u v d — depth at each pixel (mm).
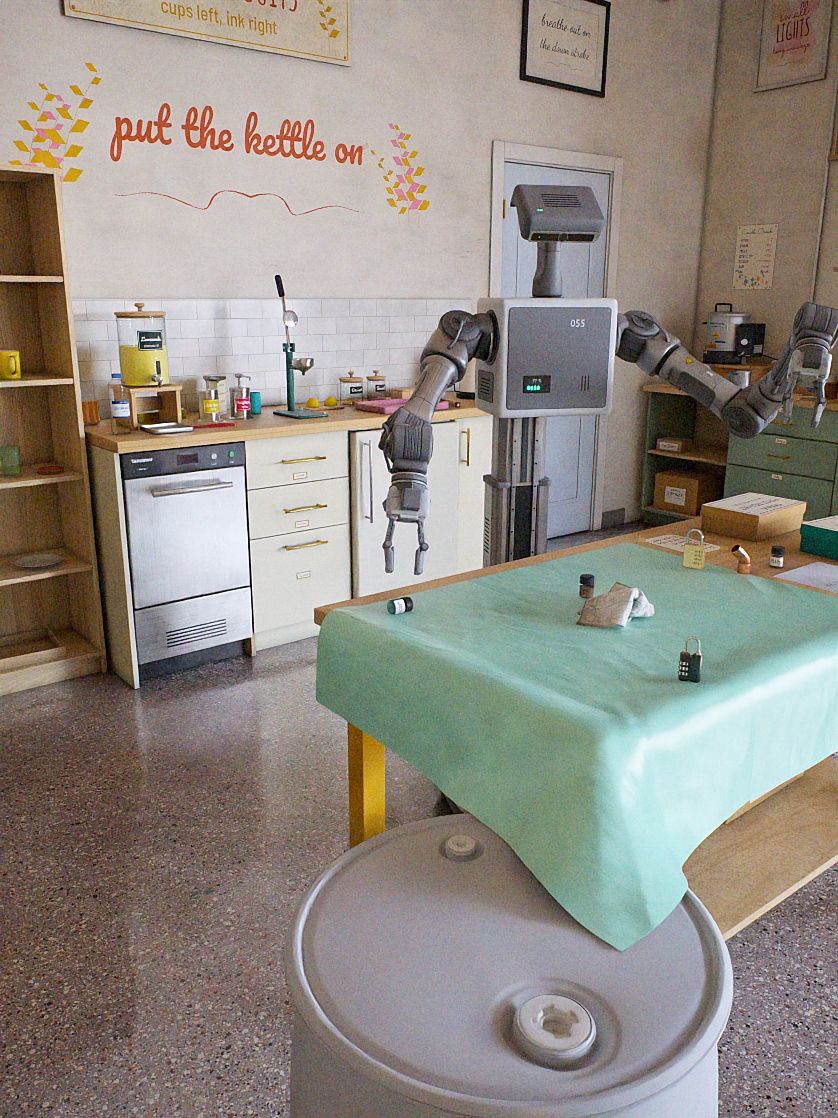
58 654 3388
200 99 3570
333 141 3961
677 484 5557
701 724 1222
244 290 3858
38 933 2068
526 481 2398
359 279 4194
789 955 2009
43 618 3618
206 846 2395
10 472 3302
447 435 3940
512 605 1626
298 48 3750
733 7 5231
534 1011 873
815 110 4966
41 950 2015
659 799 1163
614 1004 889
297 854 2363
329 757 2856
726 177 5441
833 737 1468
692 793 1213
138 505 3186
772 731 1333
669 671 1346
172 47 3463
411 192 4262
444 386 2013
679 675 1311
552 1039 841
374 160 4105
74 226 3388
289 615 3688
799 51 4970
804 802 2052
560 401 2145
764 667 1345
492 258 4632
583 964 942
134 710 3170
